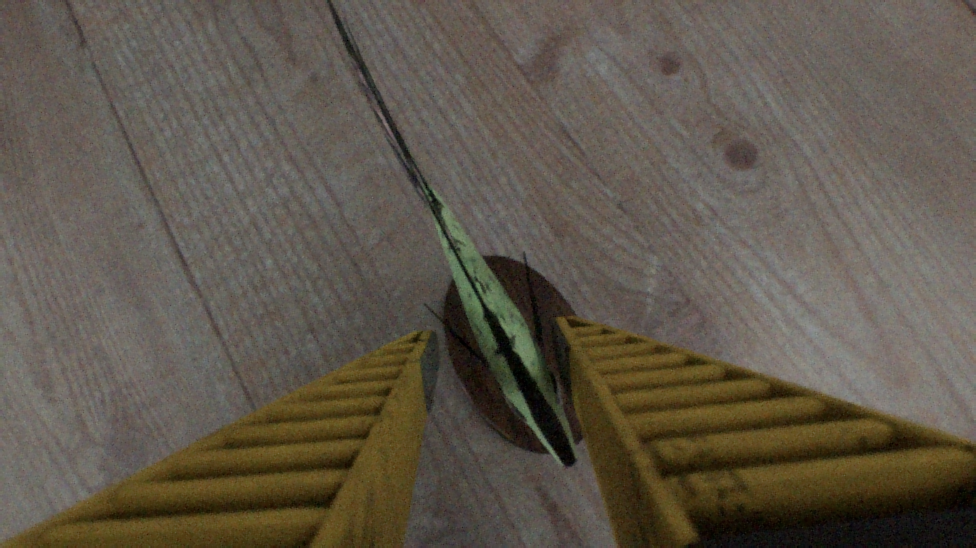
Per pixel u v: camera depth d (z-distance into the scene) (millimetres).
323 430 78
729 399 77
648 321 212
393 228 231
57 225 251
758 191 217
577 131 230
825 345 203
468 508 207
